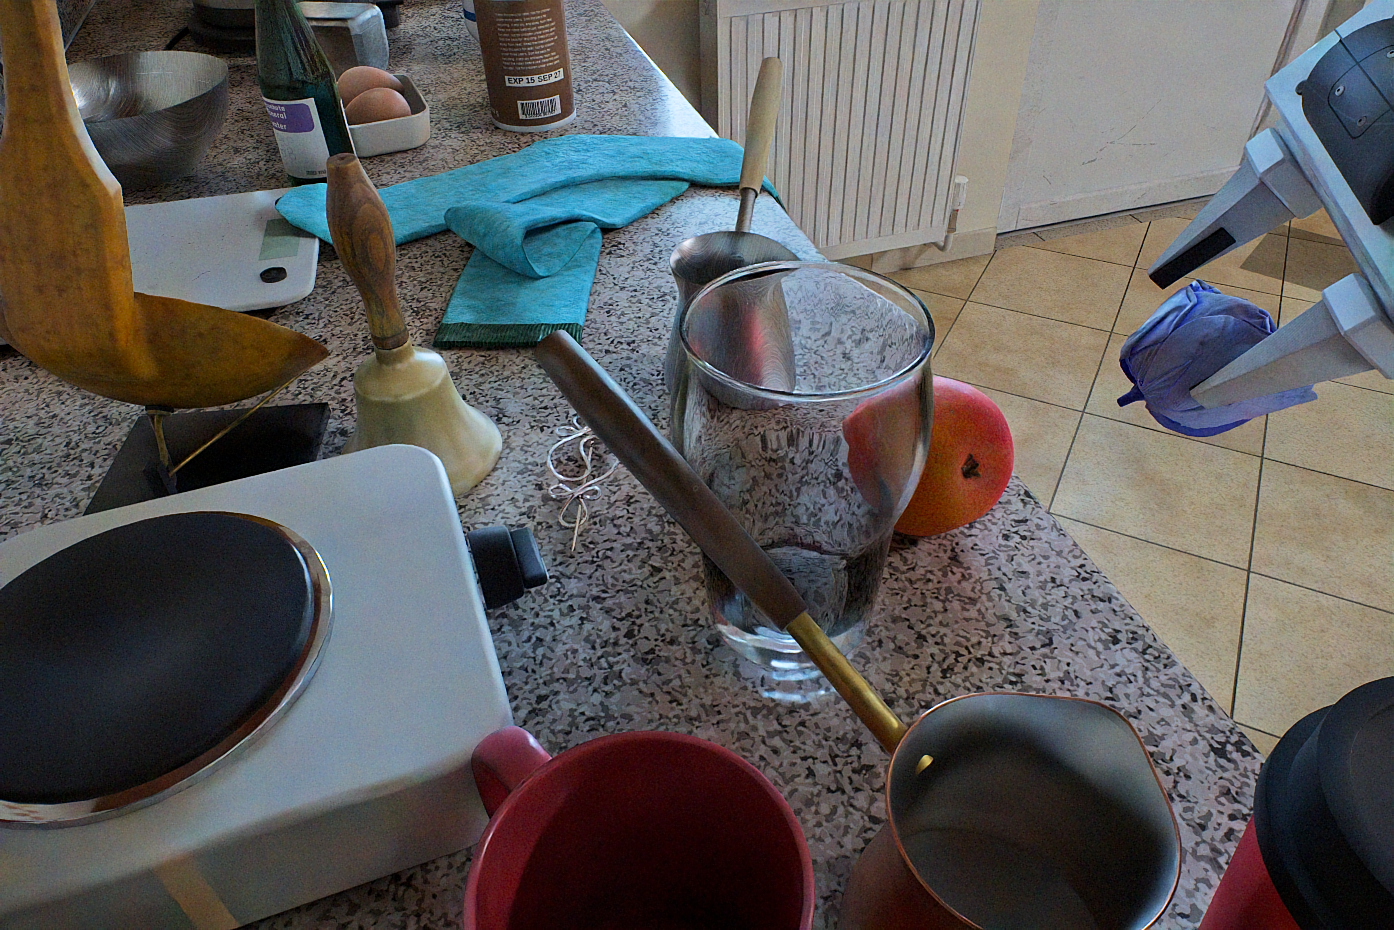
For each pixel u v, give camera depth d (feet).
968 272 7.931
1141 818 0.828
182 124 2.363
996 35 6.972
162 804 0.934
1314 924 0.674
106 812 0.916
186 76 2.661
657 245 2.183
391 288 1.409
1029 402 6.567
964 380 6.780
